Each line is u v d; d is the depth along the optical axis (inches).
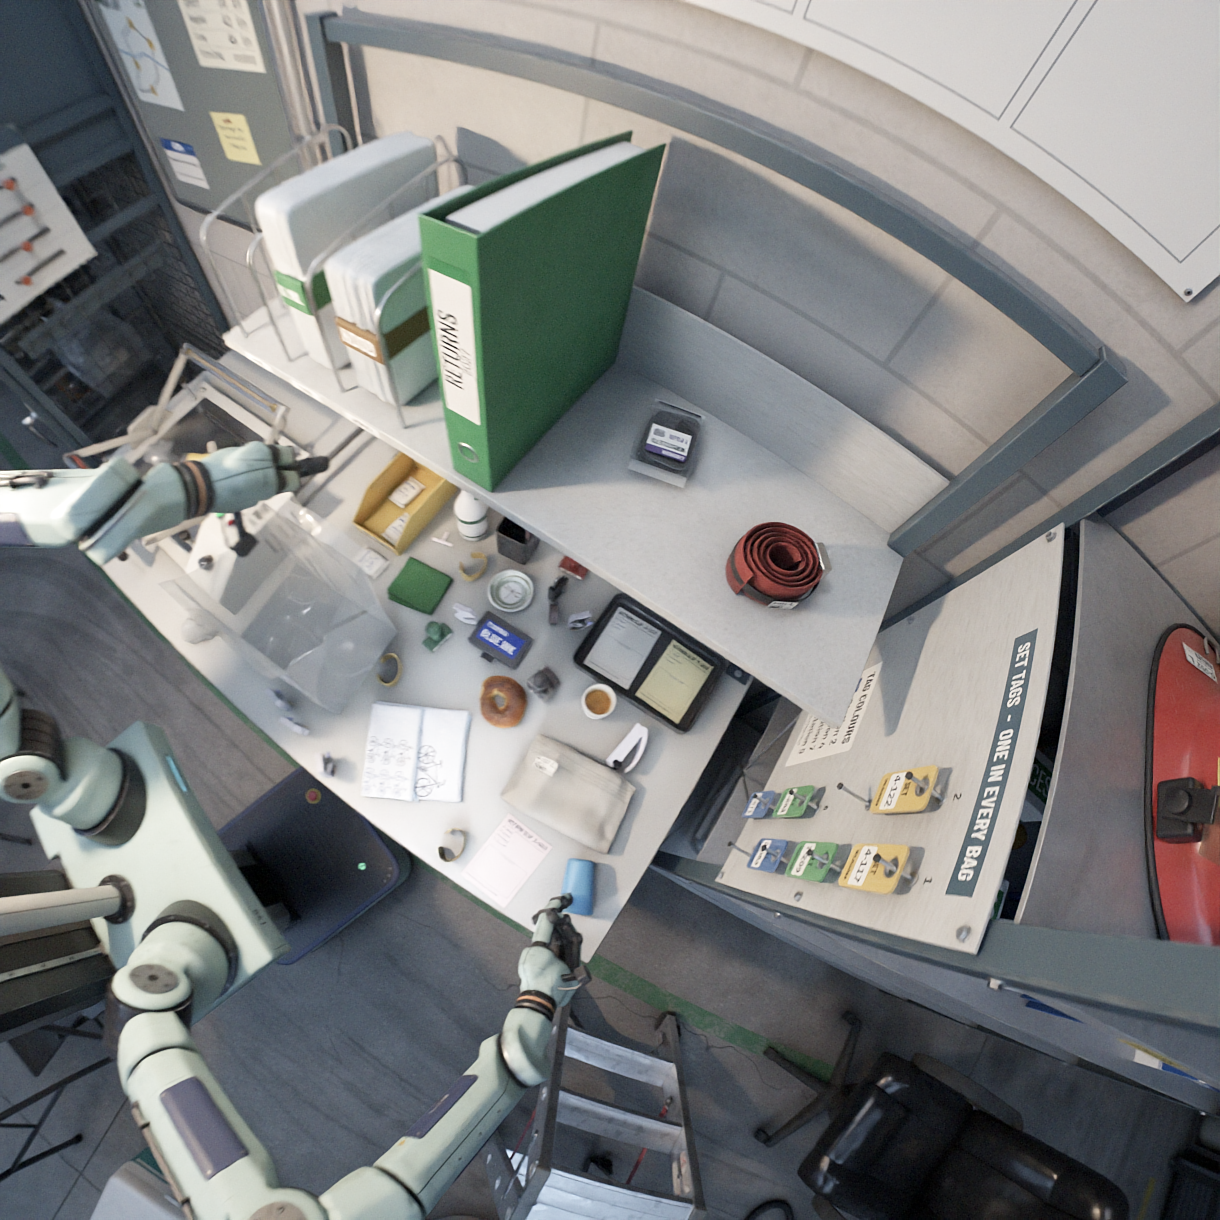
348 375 22.14
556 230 13.05
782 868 24.05
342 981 57.09
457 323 13.46
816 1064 63.47
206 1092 14.25
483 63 13.52
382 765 35.88
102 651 63.54
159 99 20.83
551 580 43.97
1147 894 11.60
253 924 26.68
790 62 11.18
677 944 67.30
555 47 13.49
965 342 16.13
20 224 21.60
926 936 12.89
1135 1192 58.22
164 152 25.45
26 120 17.90
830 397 20.58
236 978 24.88
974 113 9.71
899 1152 43.63
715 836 38.47
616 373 24.91
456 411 17.40
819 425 21.99
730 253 18.46
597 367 23.38
